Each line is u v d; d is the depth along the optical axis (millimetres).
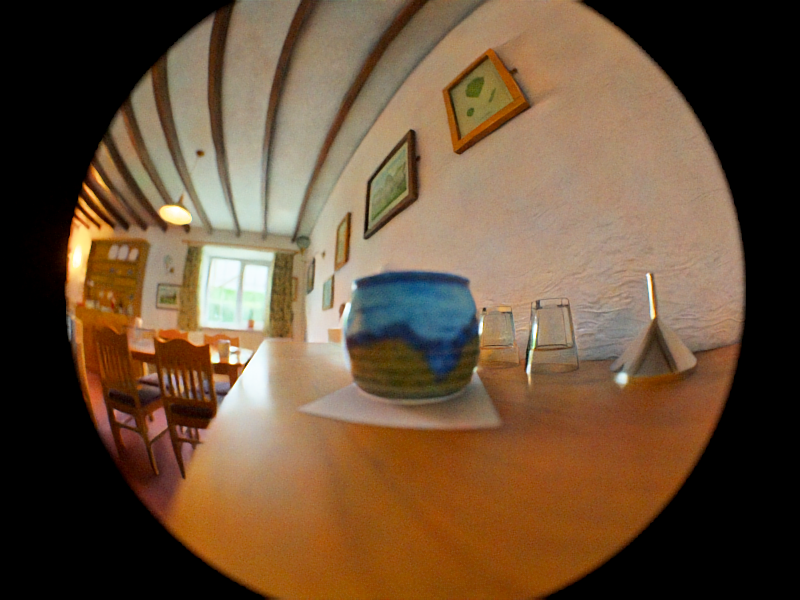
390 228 962
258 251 3020
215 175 1587
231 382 983
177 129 863
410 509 58
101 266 1341
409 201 807
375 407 179
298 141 1452
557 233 369
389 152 986
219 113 909
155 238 2078
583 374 218
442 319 187
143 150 787
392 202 941
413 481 77
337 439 117
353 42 704
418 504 61
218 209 2193
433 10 510
